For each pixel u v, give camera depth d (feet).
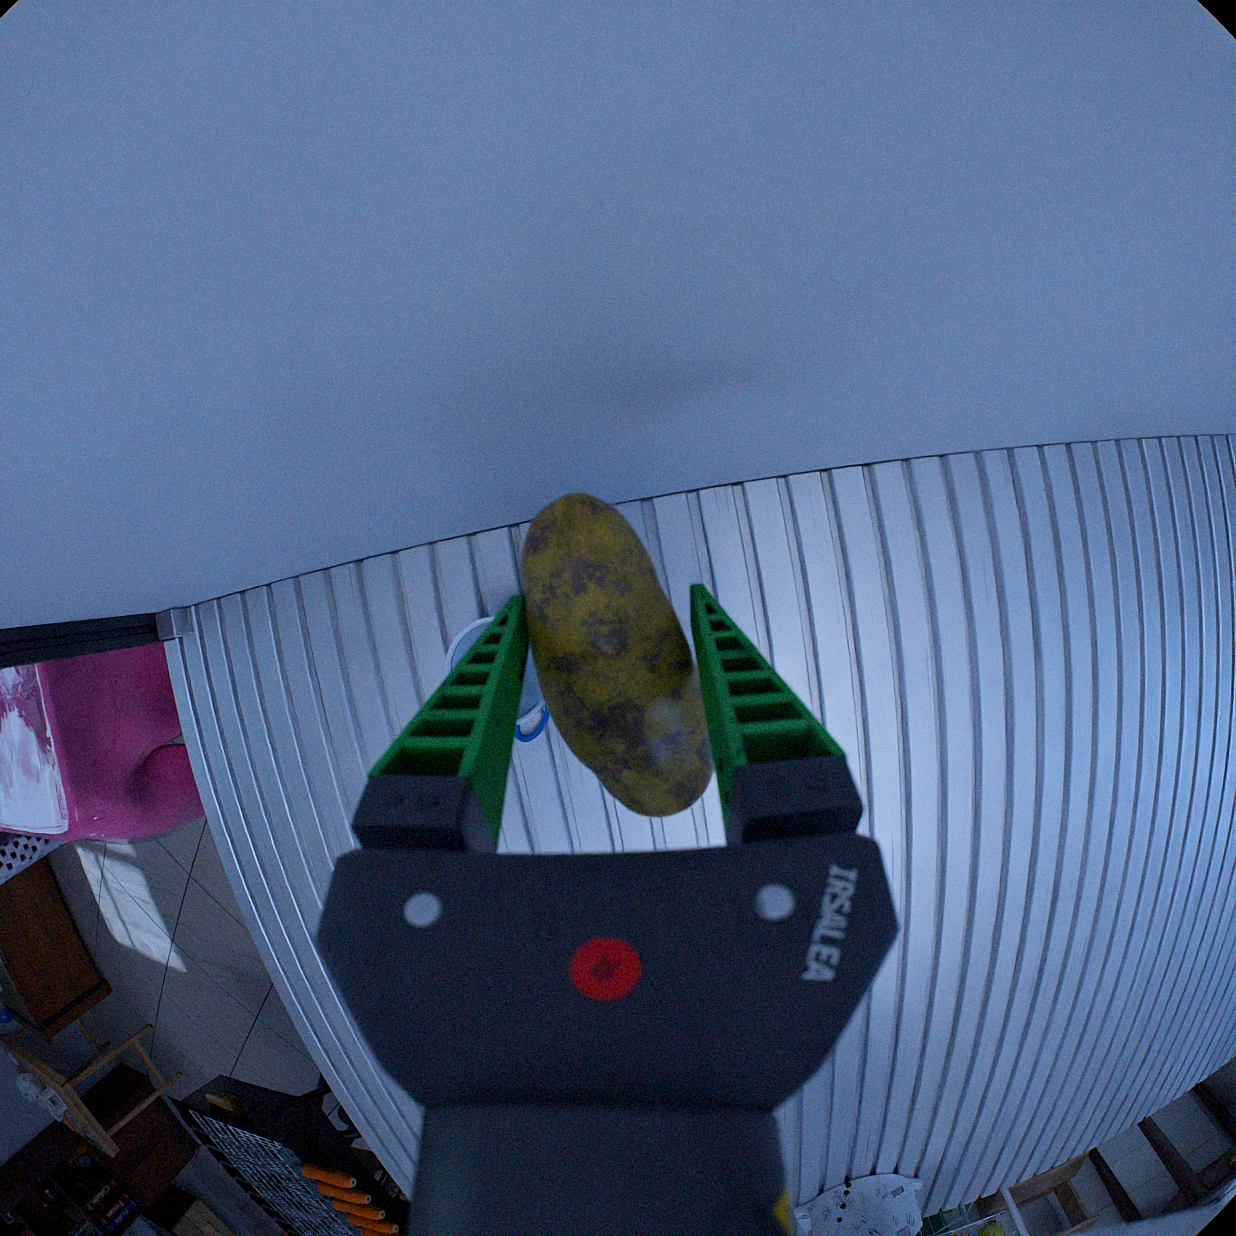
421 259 0.260
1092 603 1.270
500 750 0.418
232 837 1.646
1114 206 0.201
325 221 0.203
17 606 0.746
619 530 0.508
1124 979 1.299
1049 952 1.336
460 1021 0.200
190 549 0.802
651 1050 0.186
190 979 4.769
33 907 4.373
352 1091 1.687
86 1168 3.248
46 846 2.392
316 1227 2.270
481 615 1.465
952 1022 1.430
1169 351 0.451
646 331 0.418
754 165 0.217
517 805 1.481
